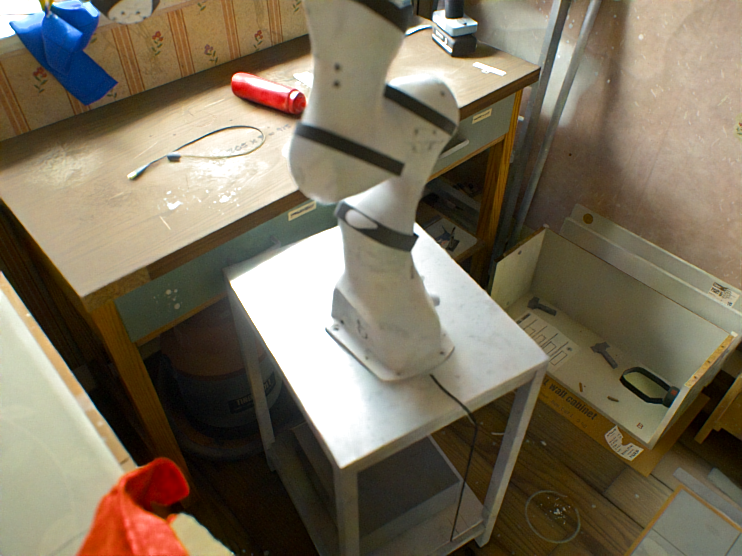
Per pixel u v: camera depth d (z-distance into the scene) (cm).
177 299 112.9
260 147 125.1
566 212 201.1
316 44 70.0
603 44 163.9
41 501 71.6
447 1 151.1
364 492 130.2
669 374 177.8
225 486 157.8
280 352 96.4
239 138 127.5
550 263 192.3
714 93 148.8
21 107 126.3
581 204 194.9
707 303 172.7
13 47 118.7
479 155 218.5
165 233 105.8
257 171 119.1
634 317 177.4
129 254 102.0
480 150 158.9
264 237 120.0
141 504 69.1
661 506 154.4
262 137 127.8
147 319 110.5
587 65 170.3
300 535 148.9
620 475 160.3
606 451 165.2
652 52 155.2
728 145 152.2
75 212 109.9
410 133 75.6
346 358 95.6
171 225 107.4
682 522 151.0
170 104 137.4
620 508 154.0
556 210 203.9
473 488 157.6
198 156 121.5
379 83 69.8
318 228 129.9
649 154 169.2
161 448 133.8
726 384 181.0
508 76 147.5
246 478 159.4
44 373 84.6
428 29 166.8
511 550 146.5
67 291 116.3
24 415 79.8
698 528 150.0
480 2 186.9
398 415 88.2
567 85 165.6
